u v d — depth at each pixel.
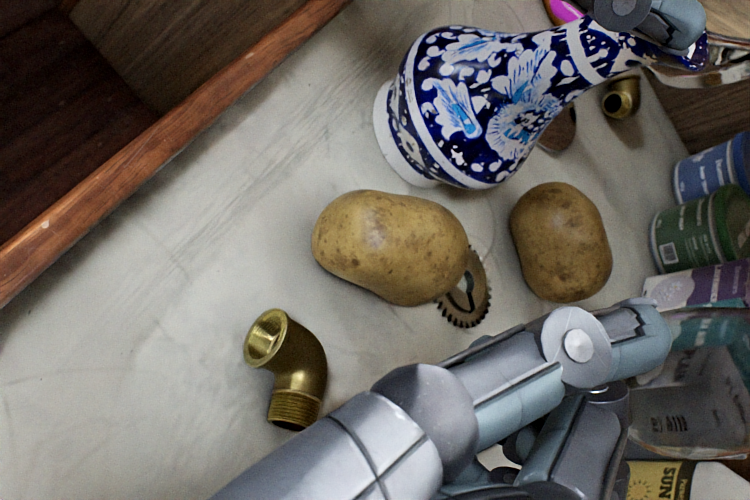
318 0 0.420
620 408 0.178
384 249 0.368
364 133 0.471
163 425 0.329
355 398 0.143
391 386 0.143
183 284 0.353
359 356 0.423
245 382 0.365
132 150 0.313
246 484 0.124
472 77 0.418
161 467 0.324
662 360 0.175
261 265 0.389
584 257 0.511
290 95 0.433
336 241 0.375
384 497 0.122
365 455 0.126
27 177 1.141
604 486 0.155
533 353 0.157
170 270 0.350
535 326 0.162
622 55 0.376
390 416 0.135
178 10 1.121
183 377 0.341
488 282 0.522
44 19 1.223
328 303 0.416
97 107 1.254
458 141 0.428
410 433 0.133
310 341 0.364
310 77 0.448
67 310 0.311
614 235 0.687
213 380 0.352
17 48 1.179
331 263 0.381
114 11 1.192
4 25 1.172
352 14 0.491
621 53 0.375
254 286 0.382
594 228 0.509
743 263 0.637
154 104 1.311
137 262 0.339
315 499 0.118
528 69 0.405
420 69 0.430
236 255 0.379
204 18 1.107
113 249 0.332
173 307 0.346
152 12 1.151
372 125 0.479
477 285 0.507
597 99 0.731
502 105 0.417
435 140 0.430
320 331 0.407
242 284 0.377
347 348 0.418
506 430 0.150
